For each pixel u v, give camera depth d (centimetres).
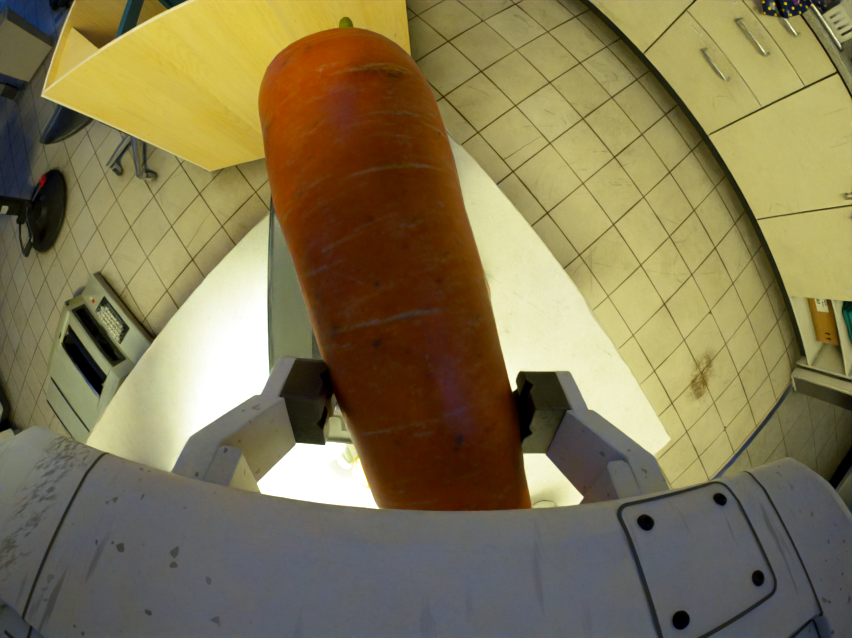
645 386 131.3
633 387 51.7
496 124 124.5
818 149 60.1
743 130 89.0
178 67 59.0
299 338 27.4
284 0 50.2
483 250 50.8
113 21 57.9
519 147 125.0
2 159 134.2
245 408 7.3
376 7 72.8
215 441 6.3
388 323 7.7
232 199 131.1
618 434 7.2
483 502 7.8
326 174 7.9
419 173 8.1
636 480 6.0
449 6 119.6
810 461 130.9
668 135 120.9
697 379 130.0
